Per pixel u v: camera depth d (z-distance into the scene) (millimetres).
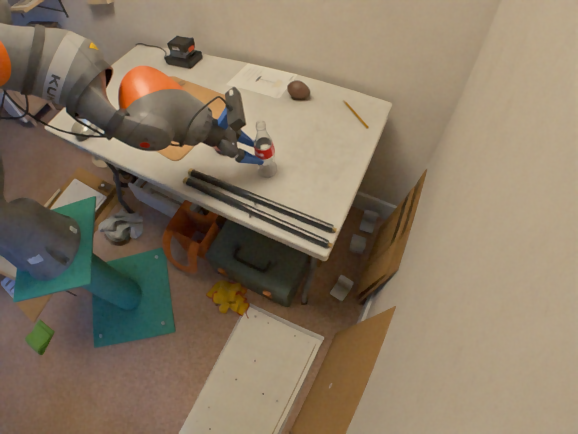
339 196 781
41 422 1033
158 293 1369
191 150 873
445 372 283
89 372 1176
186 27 1102
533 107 290
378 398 477
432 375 312
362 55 906
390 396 420
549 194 213
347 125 910
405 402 349
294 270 1239
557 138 221
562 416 111
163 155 866
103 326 1279
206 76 1061
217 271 1390
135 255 1469
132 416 1090
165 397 1142
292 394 1146
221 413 1100
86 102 455
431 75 848
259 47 1054
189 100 581
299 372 1186
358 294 1296
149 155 870
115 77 1106
